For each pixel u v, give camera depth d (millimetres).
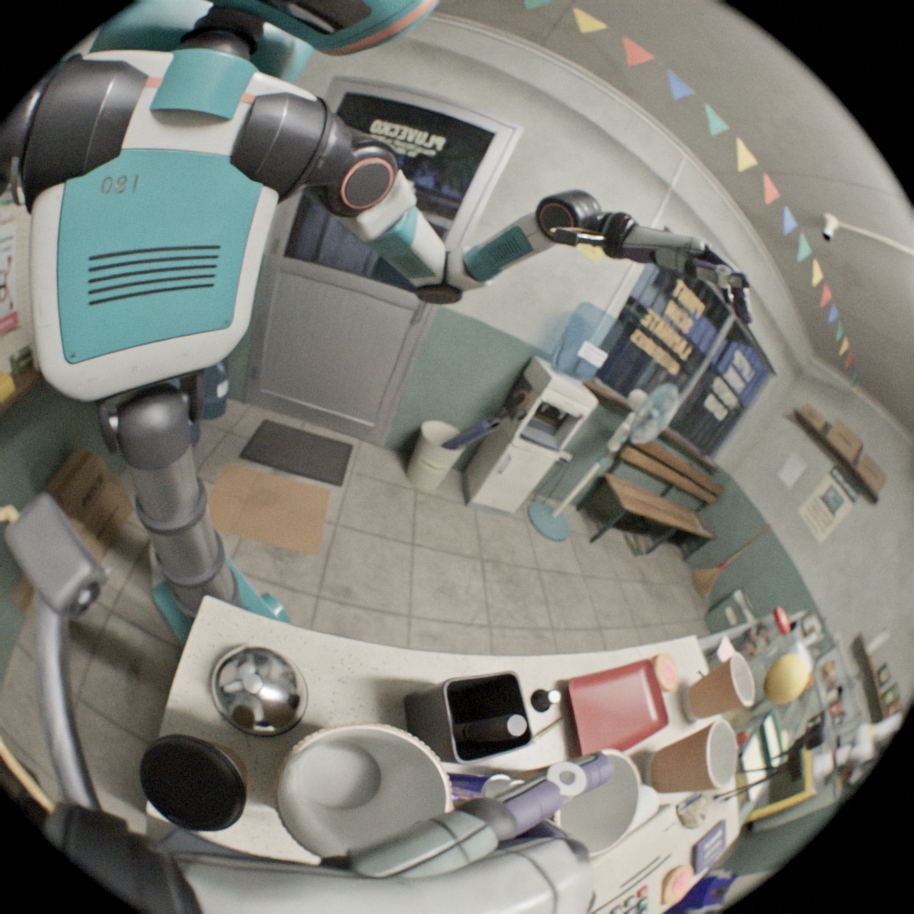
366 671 246
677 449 2042
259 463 1517
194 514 352
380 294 1447
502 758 204
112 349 148
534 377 1520
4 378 241
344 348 1642
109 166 55
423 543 1564
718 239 1022
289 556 1209
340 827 96
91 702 344
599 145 855
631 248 240
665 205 992
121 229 98
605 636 1448
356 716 207
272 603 908
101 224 81
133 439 228
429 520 1706
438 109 820
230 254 191
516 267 1345
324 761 160
